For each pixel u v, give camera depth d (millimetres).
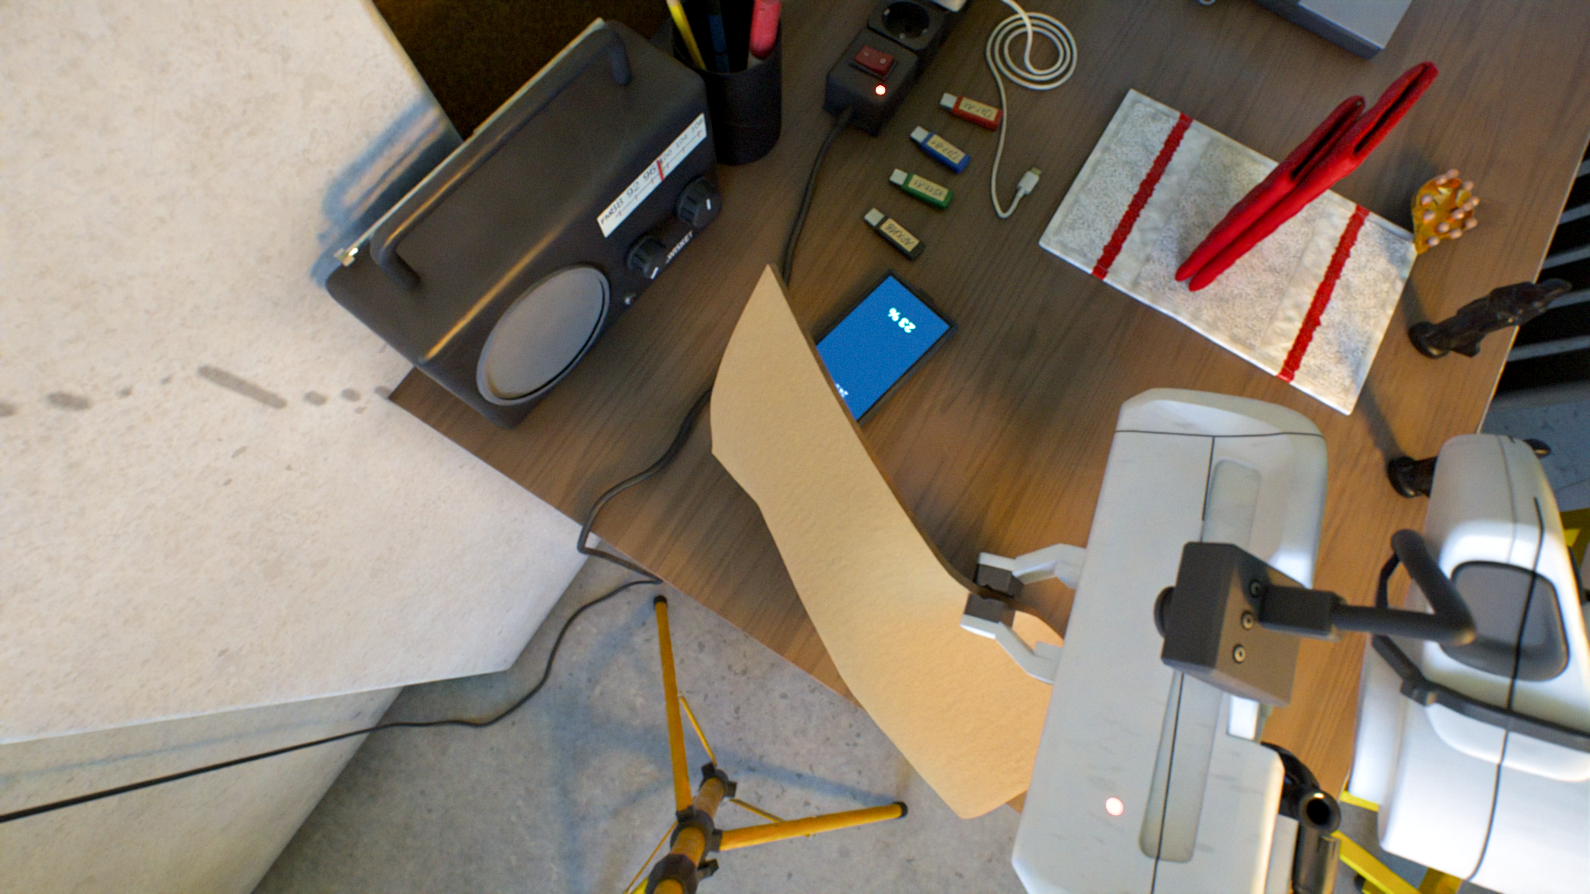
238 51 327
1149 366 572
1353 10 648
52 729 441
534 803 1150
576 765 1166
